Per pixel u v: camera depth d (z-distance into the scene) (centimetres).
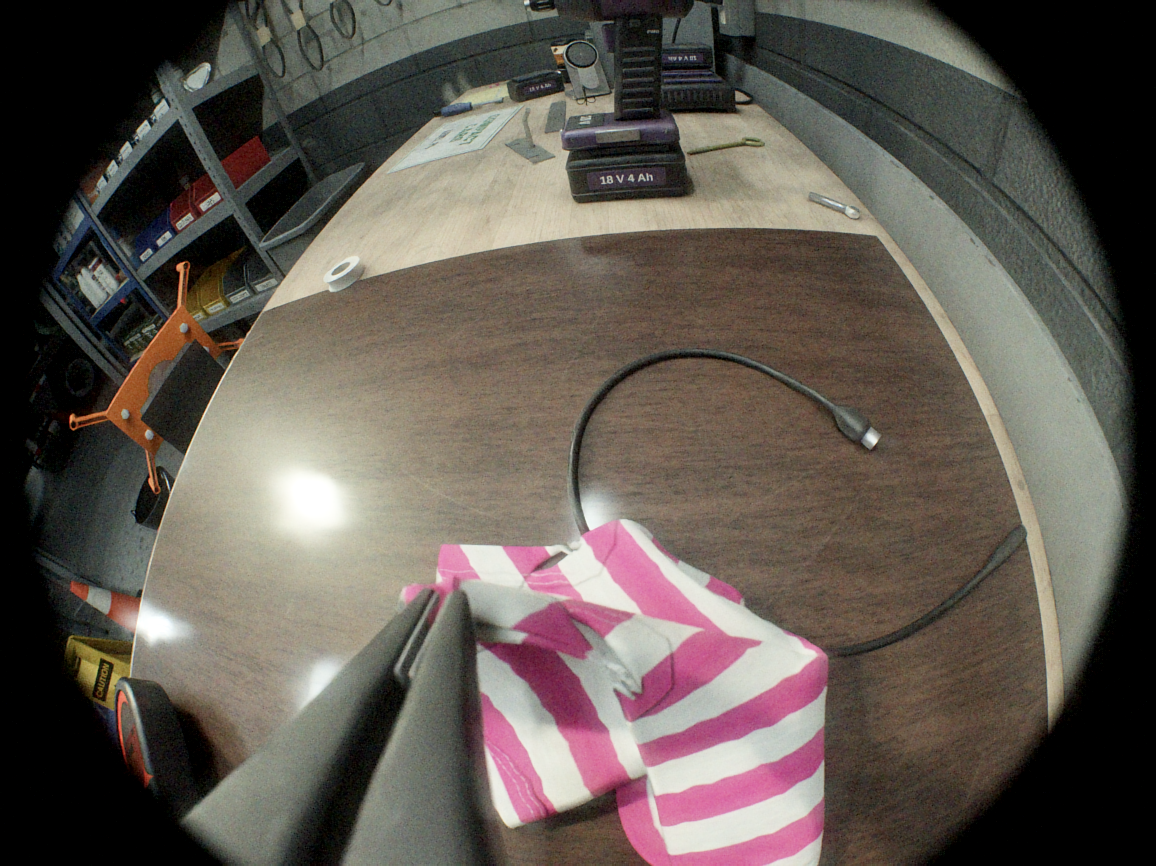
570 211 39.8
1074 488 11.9
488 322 31.7
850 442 21.4
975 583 14.6
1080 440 11.5
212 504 27.3
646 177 36.8
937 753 11.0
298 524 24.7
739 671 12.6
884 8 17.0
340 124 111.6
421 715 5.8
